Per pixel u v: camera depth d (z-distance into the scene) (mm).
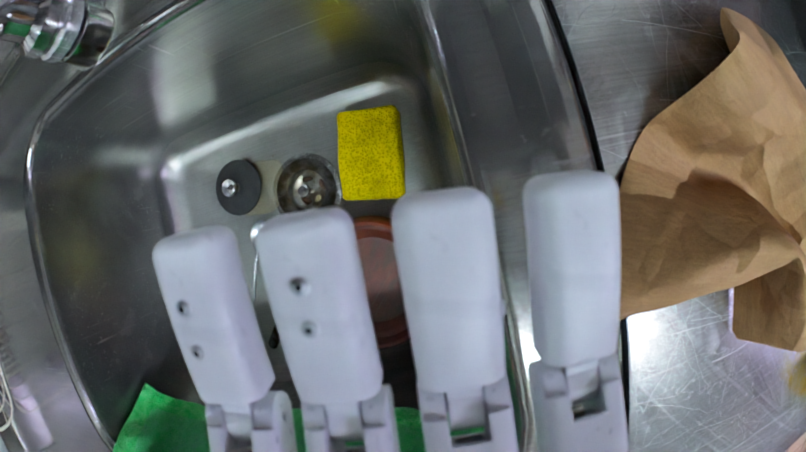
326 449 55
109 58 210
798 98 105
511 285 186
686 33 154
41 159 251
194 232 57
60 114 238
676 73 158
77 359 260
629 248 147
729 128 130
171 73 278
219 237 56
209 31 241
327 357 55
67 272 279
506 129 179
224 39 261
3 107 237
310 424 58
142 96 293
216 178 466
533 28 166
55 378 255
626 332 176
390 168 399
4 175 242
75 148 295
